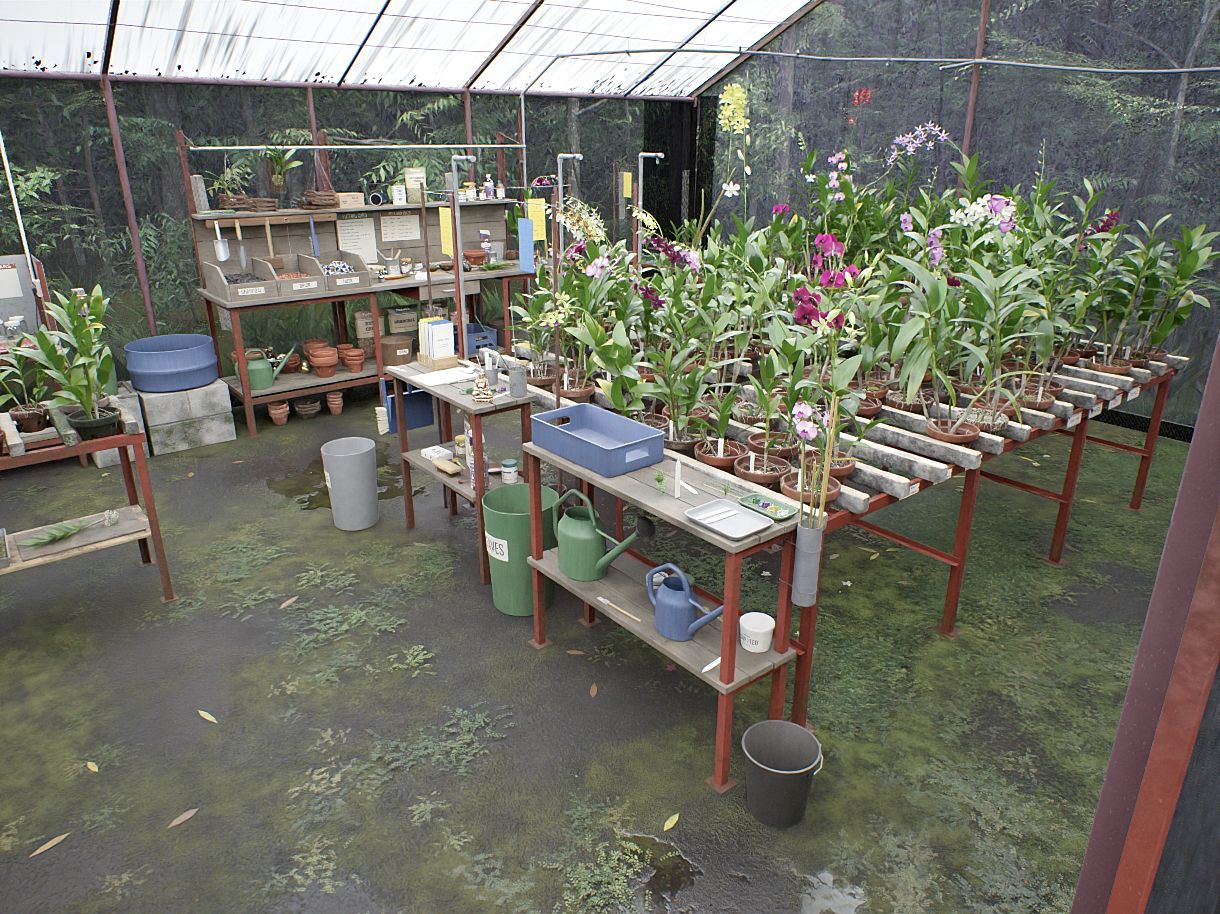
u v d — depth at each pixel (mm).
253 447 5129
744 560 3767
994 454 3041
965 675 2975
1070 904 2090
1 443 2973
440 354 3812
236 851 2240
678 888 2133
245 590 3520
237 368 5271
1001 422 3023
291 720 2741
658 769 2532
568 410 2957
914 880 2155
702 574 3625
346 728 2704
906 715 2770
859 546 3909
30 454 2990
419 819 2346
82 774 2508
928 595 3476
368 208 5783
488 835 2293
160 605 3407
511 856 2226
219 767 2537
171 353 4894
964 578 3603
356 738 2659
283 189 5301
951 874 2175
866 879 2160
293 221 5492
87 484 4580
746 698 2851
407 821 2339
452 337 3824
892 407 3307
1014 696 2865
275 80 5485
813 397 2828
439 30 5466
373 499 4069
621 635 3209
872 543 3939
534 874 2172
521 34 5822
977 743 2643
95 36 4583
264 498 4412
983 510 4267
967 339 3250
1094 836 996
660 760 2569
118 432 3534
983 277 2955
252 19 4805
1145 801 891
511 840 2277
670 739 2658
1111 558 3804
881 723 2732
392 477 4685
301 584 3568
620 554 3068
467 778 2496
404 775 2506
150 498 3291
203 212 5185
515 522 3167
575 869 2181
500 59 6090
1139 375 3819
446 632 3227
